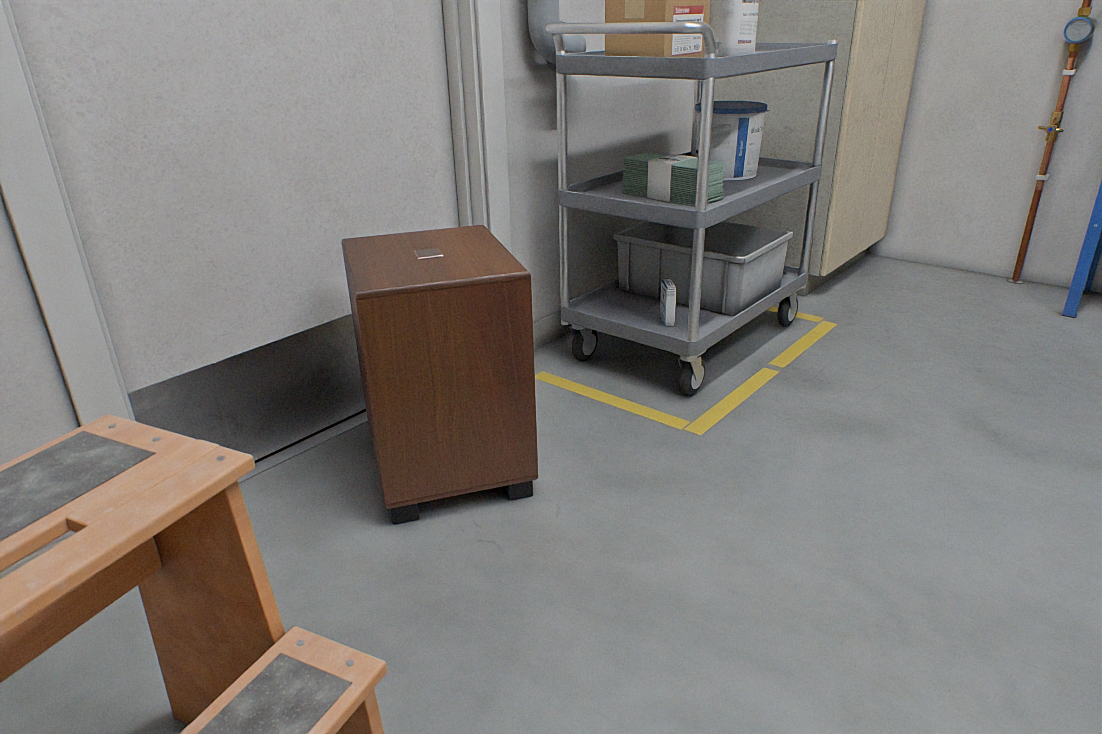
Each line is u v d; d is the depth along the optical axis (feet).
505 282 4.263
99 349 4.092
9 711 3.513
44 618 2.512
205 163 4.575
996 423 5.721
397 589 4.204
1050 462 5.225
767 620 3.936
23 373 3.879
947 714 3.395
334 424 5.913
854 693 3.509
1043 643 3.758
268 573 4.347
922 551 4.406
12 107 3.514
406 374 4.304
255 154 4.804
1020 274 8.534
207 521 2.652
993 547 4.425
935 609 3.983
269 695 2.553
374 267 4.407
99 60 4.002
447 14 5.609
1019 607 3.984
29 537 2.153
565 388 6.391
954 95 8.434
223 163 4.660
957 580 4.179
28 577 1.993
